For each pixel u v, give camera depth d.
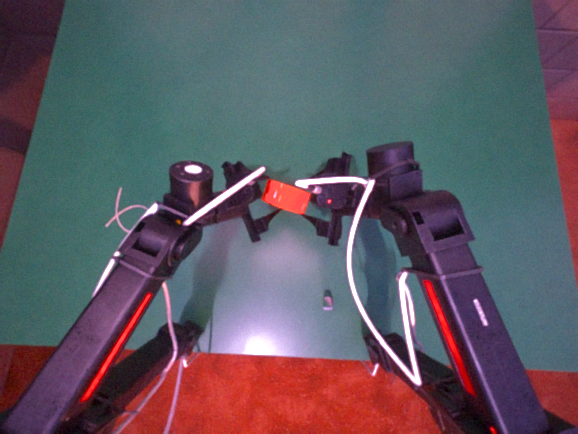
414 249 0.277
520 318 0.669
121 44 0.816
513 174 0.745
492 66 0.814
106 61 0.803
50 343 0.646
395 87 0.797
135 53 0.810
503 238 0.709
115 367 0.379
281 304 0.669
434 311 0.278
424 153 0.755
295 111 0.777
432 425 1.317
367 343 0.631
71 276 0.677
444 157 0.753
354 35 0.832
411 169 0.317
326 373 1.357
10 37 1.257
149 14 0.838
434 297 0.271
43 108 0.770
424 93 0.794
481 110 0.784
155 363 0.423
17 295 0.667
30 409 0.234
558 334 0.663
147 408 1.318
